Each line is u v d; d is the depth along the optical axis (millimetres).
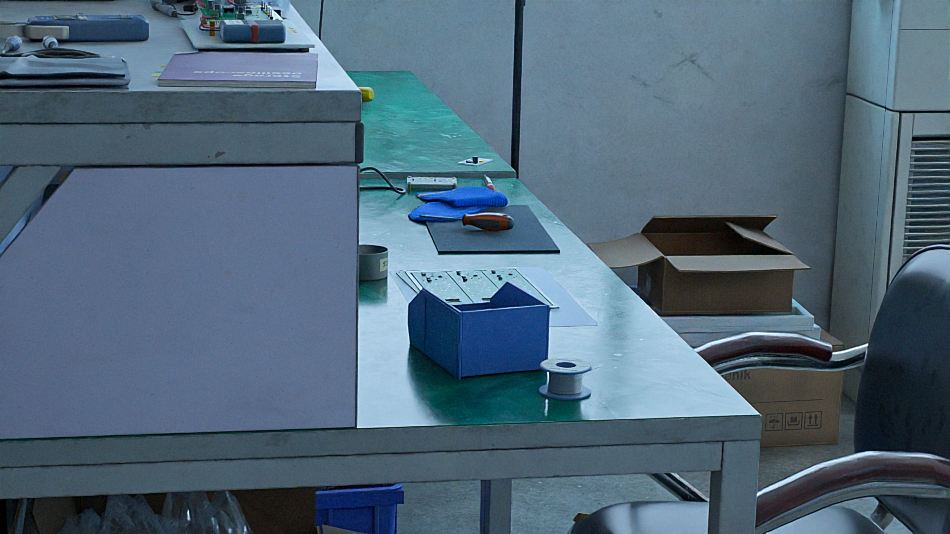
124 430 1808
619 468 1906
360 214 2825
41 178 1737
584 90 4553
